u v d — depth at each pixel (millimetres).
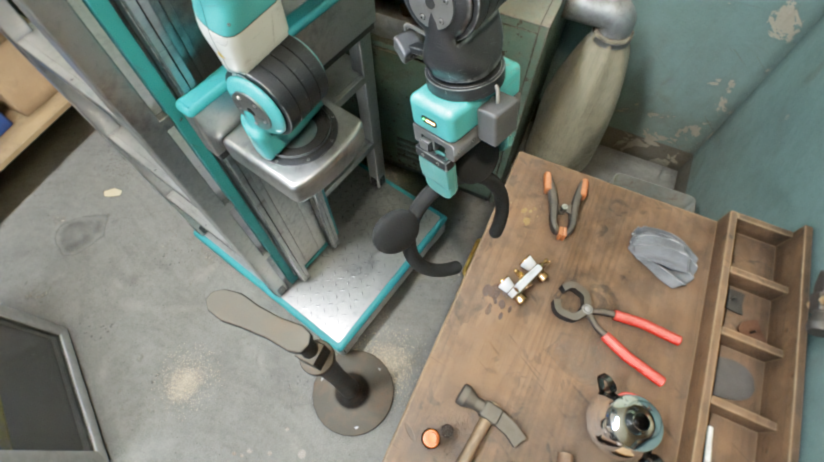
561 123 1322
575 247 873
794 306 747
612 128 1663
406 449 712
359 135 706
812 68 1030
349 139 688
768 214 970
